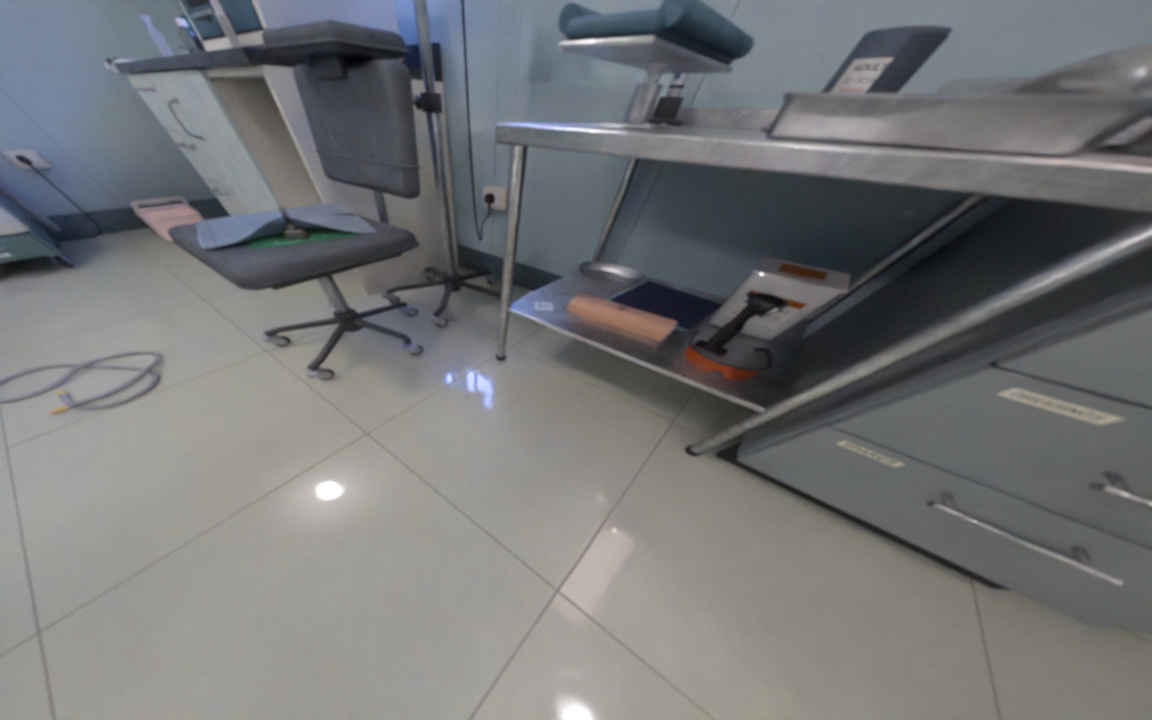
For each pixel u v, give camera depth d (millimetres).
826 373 606
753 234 785
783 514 652
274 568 547
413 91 944
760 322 699
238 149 1041
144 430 763
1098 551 379
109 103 1553
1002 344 331
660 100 630
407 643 477
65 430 756
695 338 724
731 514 649
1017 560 445
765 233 769
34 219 1614
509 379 950
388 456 729
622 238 997
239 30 727
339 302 913
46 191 1589
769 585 552
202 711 417
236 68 763
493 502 652
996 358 329
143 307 1203
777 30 558
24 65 1347
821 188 660
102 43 1439
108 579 527
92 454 708
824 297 594
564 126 436
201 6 748
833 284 586
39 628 477
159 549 564
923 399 378
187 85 942
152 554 558
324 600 515
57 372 910
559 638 487
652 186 846
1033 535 410
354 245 652
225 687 435
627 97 747
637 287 922
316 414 819
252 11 662
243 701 426
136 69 1064
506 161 1054
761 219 755
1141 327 254
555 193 1028
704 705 437
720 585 549
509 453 746
